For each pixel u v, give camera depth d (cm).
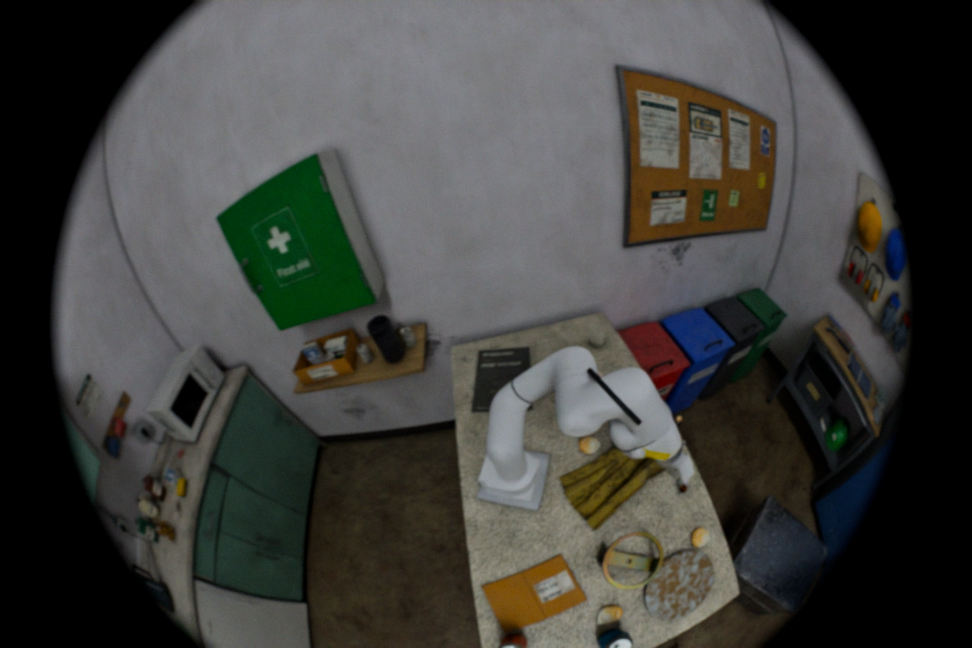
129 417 41.4
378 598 82.4
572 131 69.6
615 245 98.1
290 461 124.3
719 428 116.8
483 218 86.7
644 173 77.7
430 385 136.7
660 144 70.0
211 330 95.2
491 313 112.2
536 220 89.0
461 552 104.3
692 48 40.3
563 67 55.1
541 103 63.4
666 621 23.1
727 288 121.7
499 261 97.7
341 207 66.0
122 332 47.0
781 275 109.0
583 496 60.3
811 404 68.9
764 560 29.5
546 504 61.2
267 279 70.1
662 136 67.9
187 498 45.9
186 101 27.7
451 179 77.1
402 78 54.1
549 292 109.0
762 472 81.1
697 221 90.9
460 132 67.8
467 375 102.9
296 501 113.7
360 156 67.6
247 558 56.6
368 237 85.0
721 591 21.6
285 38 32.4
